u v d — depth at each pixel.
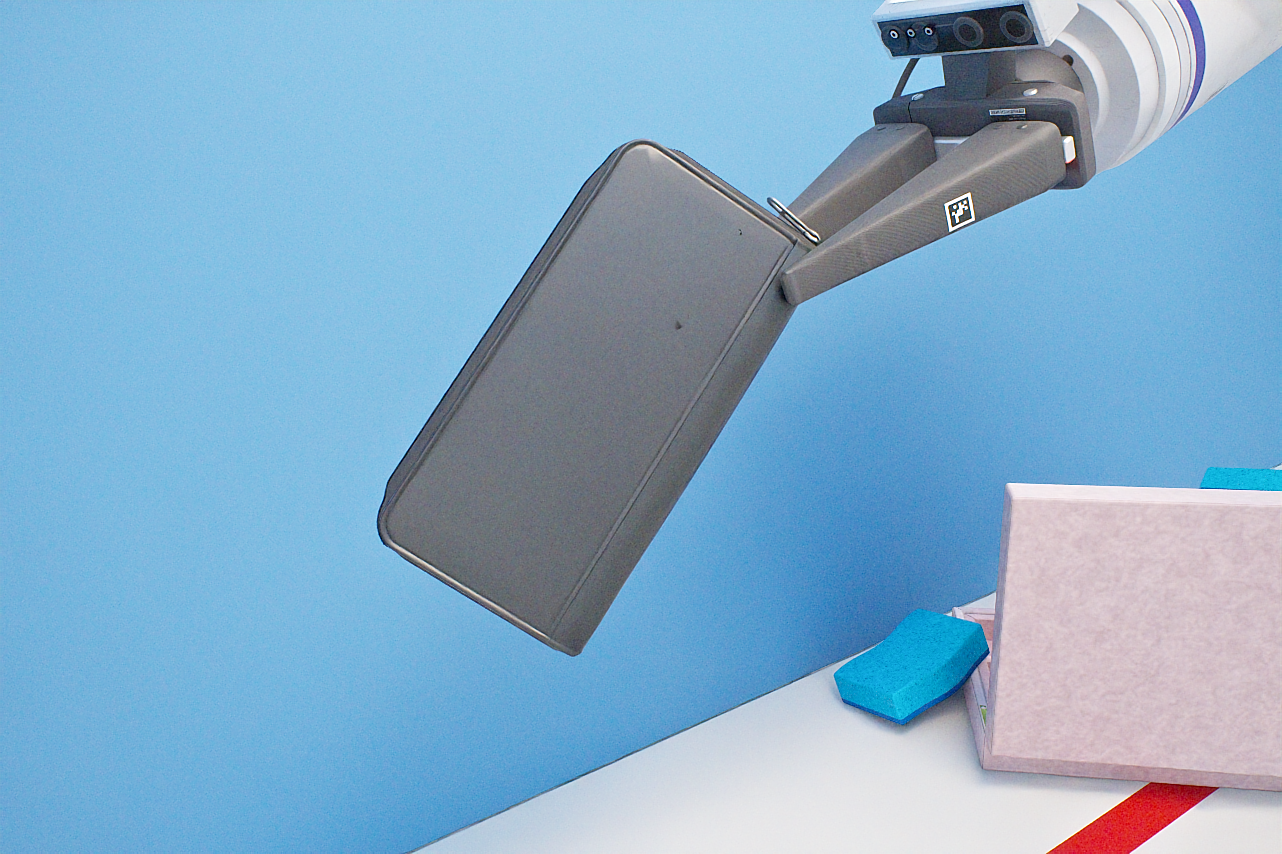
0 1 0.415
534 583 0.393
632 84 0.591
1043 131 0.424
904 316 0.772
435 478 0.389
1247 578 0.590
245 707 0.546
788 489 0.744
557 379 0.397
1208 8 0.478
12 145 0.429
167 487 0.497
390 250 0.532
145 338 0.475
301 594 0.549
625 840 0.633
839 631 0.816
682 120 0.617
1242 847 0.611
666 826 0.644
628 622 0.686
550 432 0.396
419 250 0.541
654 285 0.404
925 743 0.717
